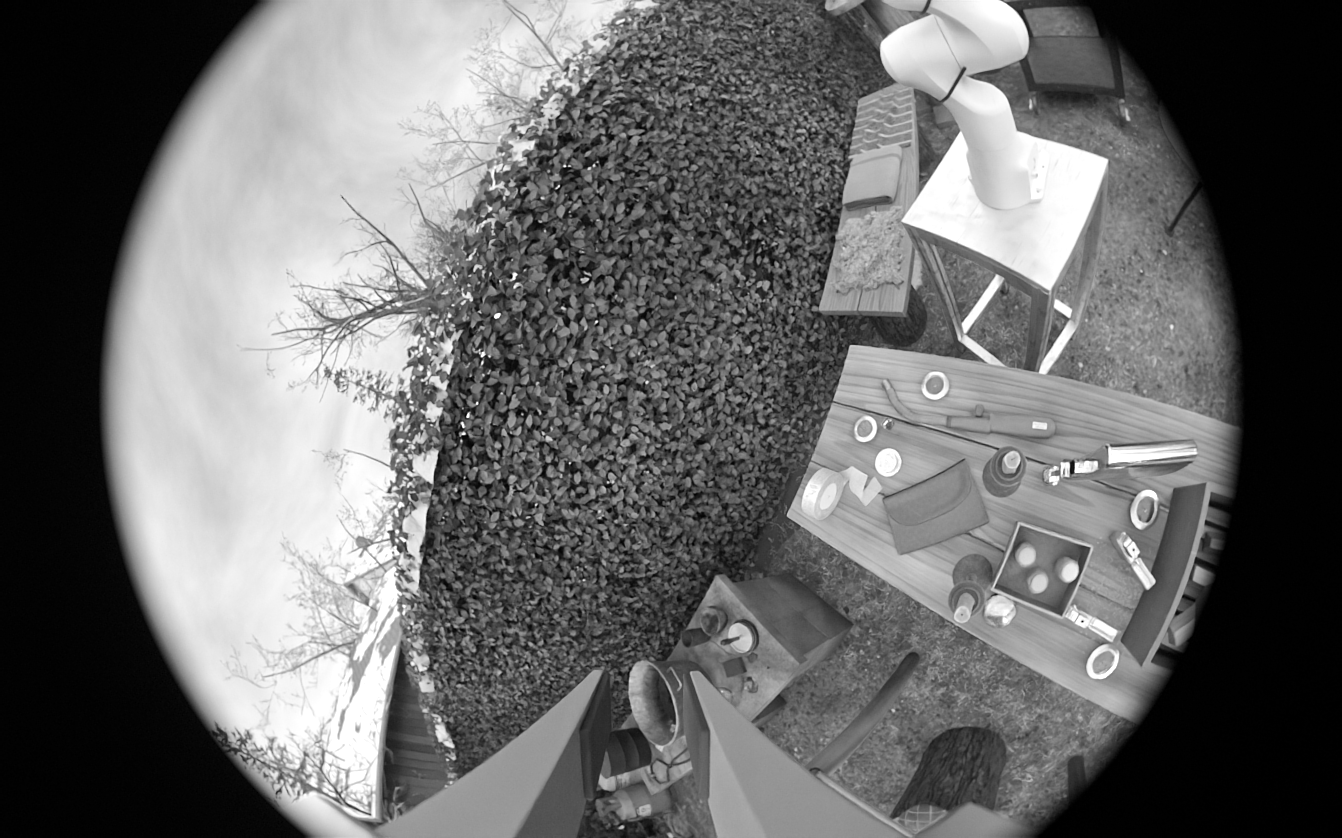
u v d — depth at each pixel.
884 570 0.338
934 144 0.983
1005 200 0.271
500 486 0.844
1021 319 0.648
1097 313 0.345
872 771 0.435
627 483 1.009
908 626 0.724
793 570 1.282
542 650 1.004
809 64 0.965
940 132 0.932
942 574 0.262
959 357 0.884
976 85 0.150
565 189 0.714
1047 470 0.177
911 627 0.712
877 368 0.455
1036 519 0.176
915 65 0.176
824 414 1.437
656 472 1.062
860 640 0.853
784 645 0.717
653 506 1.058
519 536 0.899
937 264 0.567
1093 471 0.092
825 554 1.175
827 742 0.670
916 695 0.538
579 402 1.070
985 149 0.223
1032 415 0.207
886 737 0.508
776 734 0.870
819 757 0.297
